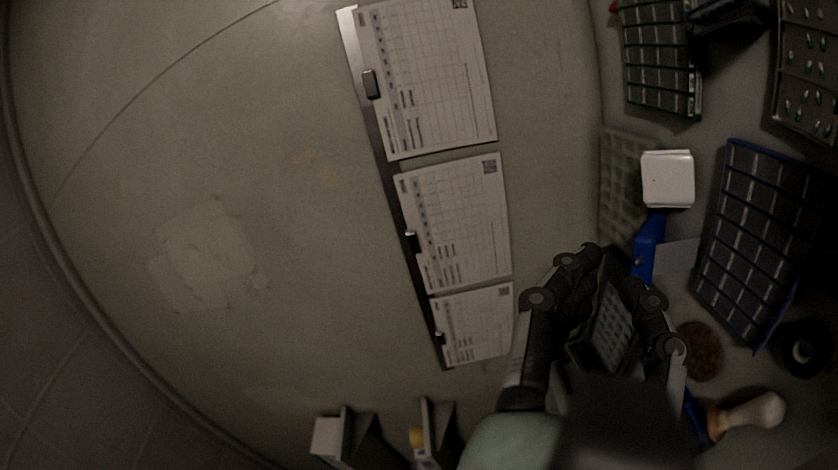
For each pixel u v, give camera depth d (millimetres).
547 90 451
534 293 124
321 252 596
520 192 557
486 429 79
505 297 689
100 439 454
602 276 581
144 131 395
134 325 708
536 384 88
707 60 179
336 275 629
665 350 93
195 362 812
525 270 660
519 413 78
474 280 653
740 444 159
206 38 333
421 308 689
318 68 408
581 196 568
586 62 418
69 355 466
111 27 232
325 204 541
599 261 140
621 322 542
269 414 1010
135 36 274
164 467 730
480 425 84
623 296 139
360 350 769
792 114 89
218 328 710
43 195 366
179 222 523
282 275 621
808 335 88
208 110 410
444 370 835
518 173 536
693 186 265
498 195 549
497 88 449
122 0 207
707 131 227
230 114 424
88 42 219
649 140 357
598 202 578
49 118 259
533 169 532
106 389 613
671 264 312
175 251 561
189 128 419
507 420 76
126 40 269
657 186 306
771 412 110
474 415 1048
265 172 494
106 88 308
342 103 446
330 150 488
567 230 611
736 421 165
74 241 489
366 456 929
